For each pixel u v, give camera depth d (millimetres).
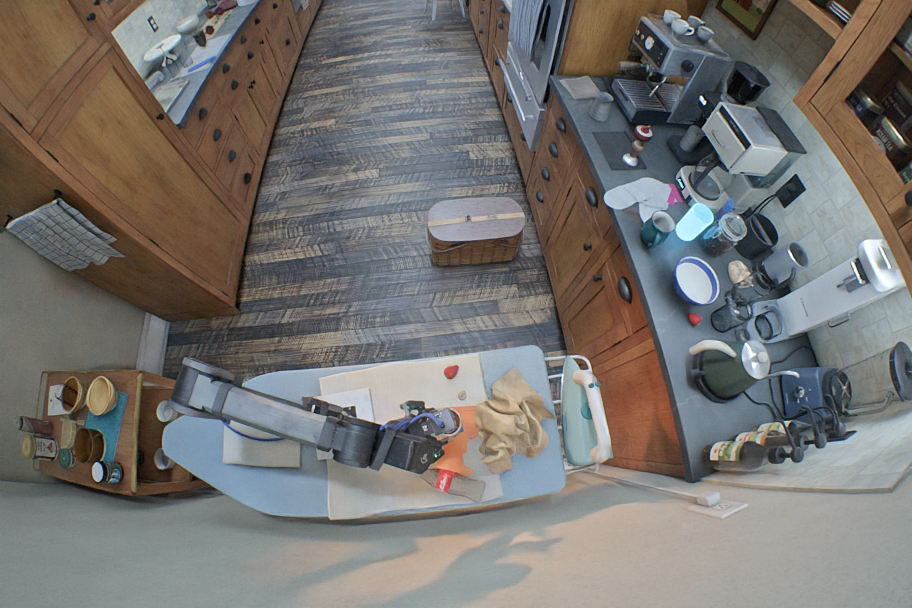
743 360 650
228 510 936
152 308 1565
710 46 891
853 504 256
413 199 2142
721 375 706
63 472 708
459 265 1938
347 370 831
